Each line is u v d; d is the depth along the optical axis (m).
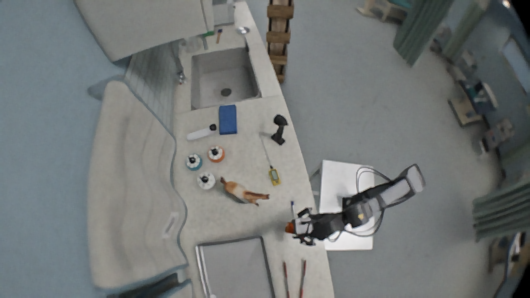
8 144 0.104
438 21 1.288
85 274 0.210
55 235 0.175
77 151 0.285
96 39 0.332
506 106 1.301
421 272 1.274
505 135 1.375
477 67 1.938
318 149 1.887
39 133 0.178
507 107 1.273
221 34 1.279
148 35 0.394
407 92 2.243
